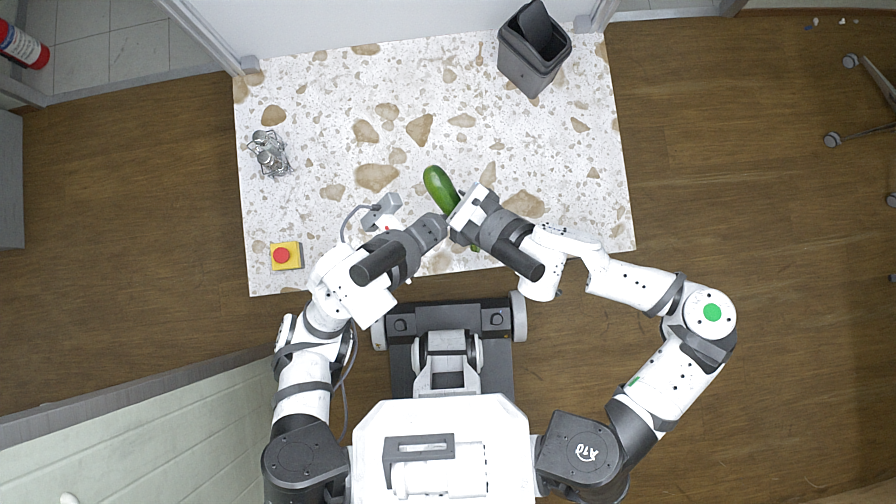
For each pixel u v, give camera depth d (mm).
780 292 2014
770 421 1985
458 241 932
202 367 1187
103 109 2051
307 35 1233
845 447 1979
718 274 2017
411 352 1379
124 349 1997
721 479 1973
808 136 2049
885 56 2072
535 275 771
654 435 691
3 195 1915
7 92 1830
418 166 1304
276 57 1320
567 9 1258
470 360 1340
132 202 2030
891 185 2039
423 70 1318
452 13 1220
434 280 2014
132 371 1993
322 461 685
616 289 778
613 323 2006
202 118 2049
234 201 2030
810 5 1996
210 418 1194
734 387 1993
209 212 2028
